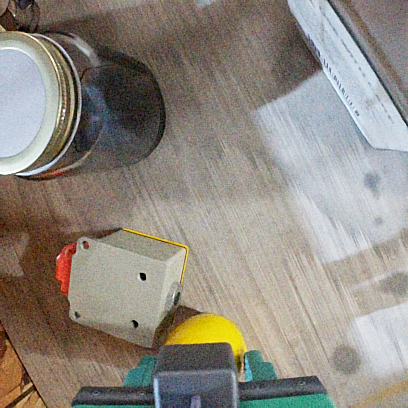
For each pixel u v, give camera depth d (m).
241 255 0.310
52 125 0.193
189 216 0.317
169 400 0.150
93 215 0.338
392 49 0.121
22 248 0.363
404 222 0.277
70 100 0.200
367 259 0.287
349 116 0.278
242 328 0.318
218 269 0.316
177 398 0.150
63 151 0.210
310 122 0.285
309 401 0.160
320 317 0.301
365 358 0.296
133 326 0.291
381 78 0.123
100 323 0.296
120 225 0.333
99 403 0.169
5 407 0.345
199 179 0.311
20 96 0.197
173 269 0.293
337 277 0.294
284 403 0.161
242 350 0.278
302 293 0.302
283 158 0.293
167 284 0.287
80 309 0.299
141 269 0.281
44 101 0.193
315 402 0.159
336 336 0.299
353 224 0.287
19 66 0.195
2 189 0.360
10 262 0.370
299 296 0.303
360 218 0.285
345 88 0.227
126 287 0.286
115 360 0.352
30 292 0.368
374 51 0.121
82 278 0.295
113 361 0.353
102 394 0.178
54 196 0.346
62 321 0.361
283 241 0.301
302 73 0.282
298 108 0.286
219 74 0.297
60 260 0.307
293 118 0.288
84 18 0.319
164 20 0.302
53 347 0.370
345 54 0.162
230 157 0.303
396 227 0.279
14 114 0.199
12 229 0.363
